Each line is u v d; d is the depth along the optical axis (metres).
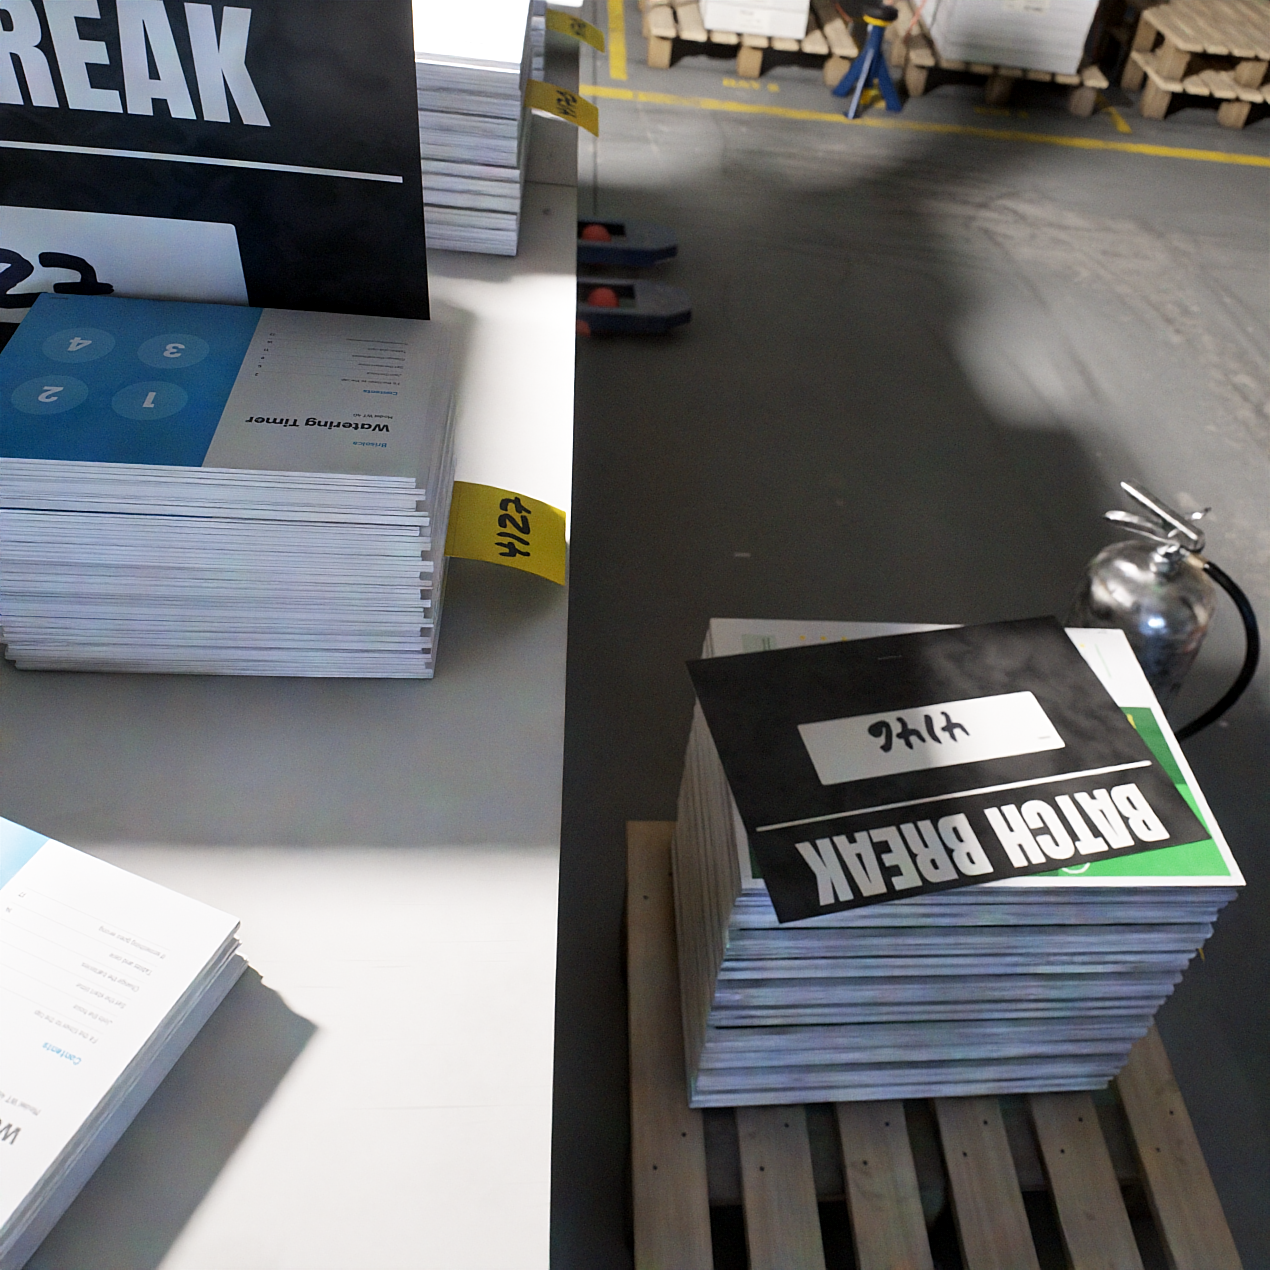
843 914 1.070
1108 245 3.437
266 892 0.566
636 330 2.645
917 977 1.146
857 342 2.819
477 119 0.984
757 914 1.056
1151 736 1.221
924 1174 1.264
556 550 0.743
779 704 1.176
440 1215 0.471
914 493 2.392
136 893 0.517
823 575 2.159
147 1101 0.486
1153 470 2.581
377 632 0.653
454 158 1.008
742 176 3.439
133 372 0.622
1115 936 1.126
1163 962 1.174
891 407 2.624
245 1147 0.479
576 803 1.703
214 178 0.633
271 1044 0.512
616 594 2.041
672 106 3.758
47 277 0.670
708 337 2.737
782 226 3.232
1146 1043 1.397
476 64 0.961
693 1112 1.260
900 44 4.308
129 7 0.563
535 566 0.720
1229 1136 1.472
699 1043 1.205
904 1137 1.273
